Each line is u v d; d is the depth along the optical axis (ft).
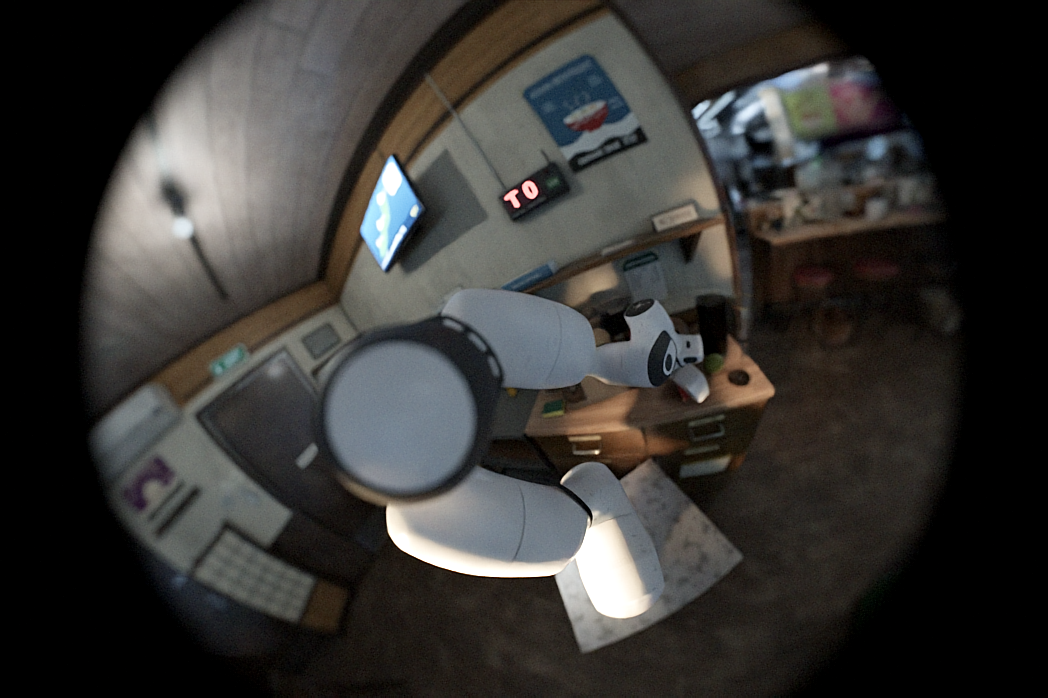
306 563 1.845
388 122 1.683
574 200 1.990
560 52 0.850
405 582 2.617
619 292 2.453
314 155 1.354
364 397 0.203
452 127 1.716
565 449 2.293
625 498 0.749
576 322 0.670
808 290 2.342
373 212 2.302
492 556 0.343
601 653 0.836
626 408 1.833
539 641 1.225
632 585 0.370
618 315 1.661
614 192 1.781
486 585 2.371
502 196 2.083
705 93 1.670
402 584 2.566
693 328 2.143
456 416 0.264
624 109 1.136
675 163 1.316
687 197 1.480
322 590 1.611
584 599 0.863
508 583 2.325
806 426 1.496
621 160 1.530
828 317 1.890
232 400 1.966
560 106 1.311
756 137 4.295
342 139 1.473
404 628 1.520
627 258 2.173
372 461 0.190
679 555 0.830
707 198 1.378
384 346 0.250
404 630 1.477
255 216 1.263
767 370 2.847
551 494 0.584
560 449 2.328
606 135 1.394
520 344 0.562
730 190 8.618
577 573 1.093
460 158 1.991
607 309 1.730
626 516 0.641
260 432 2.431
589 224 2.103
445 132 1.774
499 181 2.056
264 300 2.871
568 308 0.711
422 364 0.261
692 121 0.929
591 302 2.674
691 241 1.504
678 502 1.200
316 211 2.384
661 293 2.224
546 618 1.564
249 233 1.360
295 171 1.316
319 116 0.889
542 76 1.104
